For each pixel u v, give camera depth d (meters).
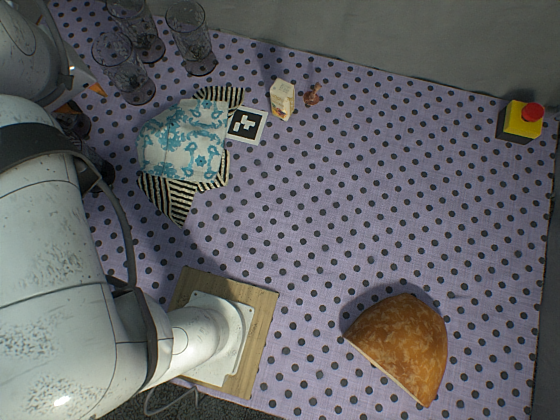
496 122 0.852
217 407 1.423
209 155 0.812
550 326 0.705
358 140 0.840
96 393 0.197
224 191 0.808
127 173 0.819
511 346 0.726
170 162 0.805
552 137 0.842
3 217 0.195
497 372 0.714
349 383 0.708
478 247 0.777
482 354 0.722
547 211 0.797
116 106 0.862
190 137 0.801
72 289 0.201
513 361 0.719
